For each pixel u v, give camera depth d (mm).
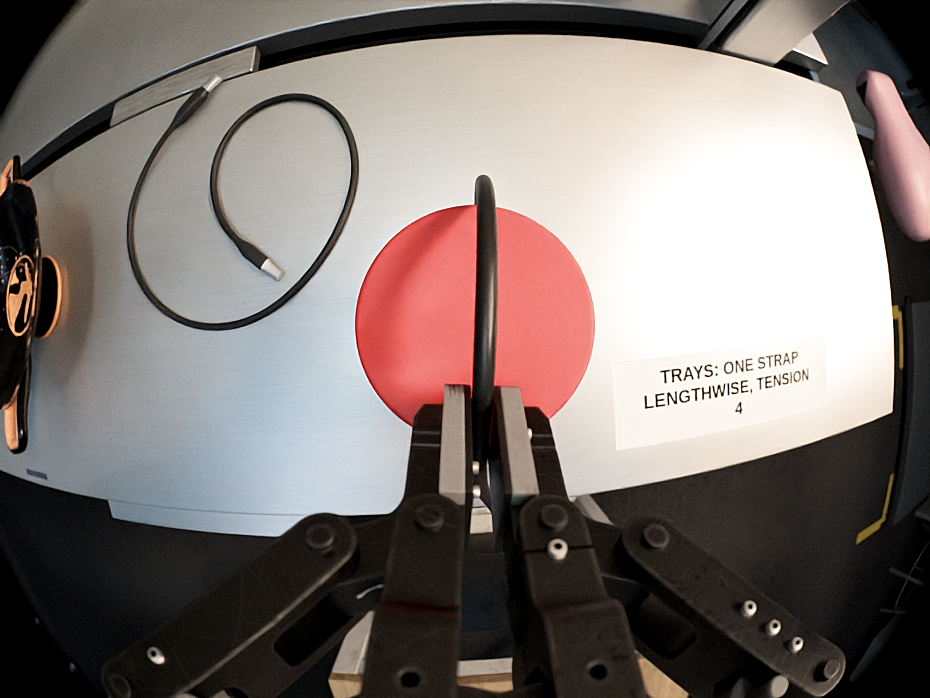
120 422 224
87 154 222
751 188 227
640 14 230
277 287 224
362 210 225
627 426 227
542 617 51
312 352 225
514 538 73
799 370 228
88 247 222
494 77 225
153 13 221
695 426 227
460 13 234
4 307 189
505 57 225
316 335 225
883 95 468
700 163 226
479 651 1033
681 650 60
